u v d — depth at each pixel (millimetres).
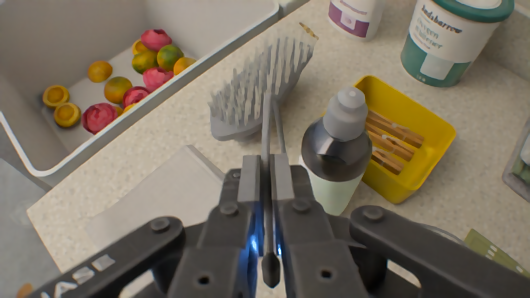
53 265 1186
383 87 357
